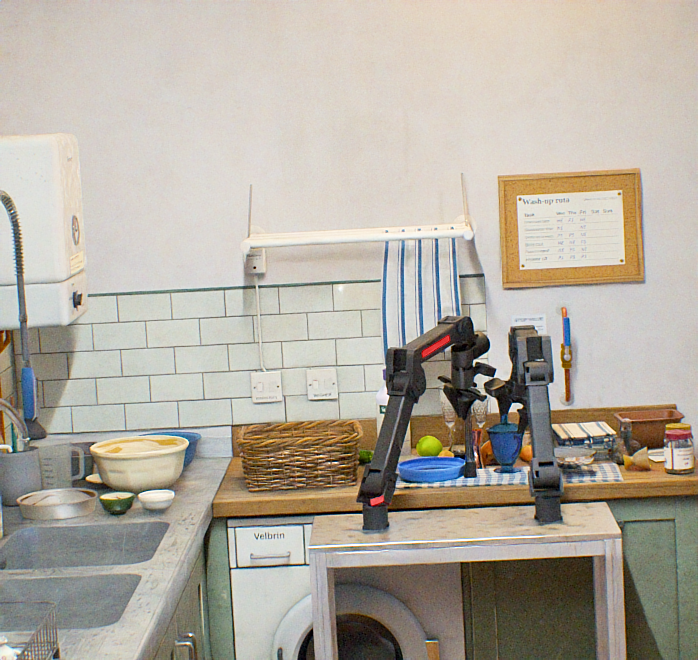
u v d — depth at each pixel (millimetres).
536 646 4910
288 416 5450
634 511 4852
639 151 5339
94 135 5384
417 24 5318
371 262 5401
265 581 4905
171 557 4285
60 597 4174
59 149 4884
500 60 5322
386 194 5377
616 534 4441
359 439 4963
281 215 5393
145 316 5430
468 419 4949
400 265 5172
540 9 5302
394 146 5360
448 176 5365
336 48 5333
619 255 5361
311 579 4477
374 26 5322
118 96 5369
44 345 5450
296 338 5423
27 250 4874
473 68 5327
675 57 5305
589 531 4466
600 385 5421
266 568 4902
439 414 5437
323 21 5325
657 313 5391
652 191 5351
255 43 5339
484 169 5359
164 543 4426
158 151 5383
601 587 4763
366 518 4604
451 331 4801
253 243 5082
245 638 4925
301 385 5439
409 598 4898
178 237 5410
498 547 4456
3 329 4916
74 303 4987
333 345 5423
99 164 5393
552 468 4598
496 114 5340
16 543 4639
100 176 5397
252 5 5327
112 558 4682
